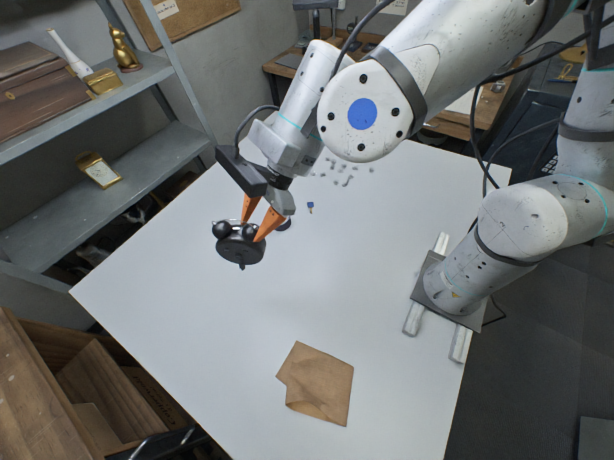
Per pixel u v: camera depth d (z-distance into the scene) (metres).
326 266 0.810
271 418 0.594
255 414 0.601
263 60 1.743
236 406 0.613
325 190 1.003
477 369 1.342
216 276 0.820
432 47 0.223
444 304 0.661
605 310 1.462
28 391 0.655
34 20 0.860
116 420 0.939
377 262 0.804
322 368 0.633
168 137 1.309
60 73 0.762
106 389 1.000
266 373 0.649
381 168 1.051
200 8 1.258
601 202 0.348
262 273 0.813
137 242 0.925
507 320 1.469
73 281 1.339
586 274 1.589
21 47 0.793
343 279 0.780
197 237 0.917
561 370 1.314
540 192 0.359
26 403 0.639
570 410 1.221
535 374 1.312
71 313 1.407
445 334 0.669
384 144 0.246
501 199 0.390
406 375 0.623
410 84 0.224
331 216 0.925
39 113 0.765
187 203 1.020
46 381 0.667
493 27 0.211
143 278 0.836
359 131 0.248
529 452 1.148
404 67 0.222
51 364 1.011
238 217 0.957
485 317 1.487
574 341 1.384
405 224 0.880
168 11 1.152
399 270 0.783
